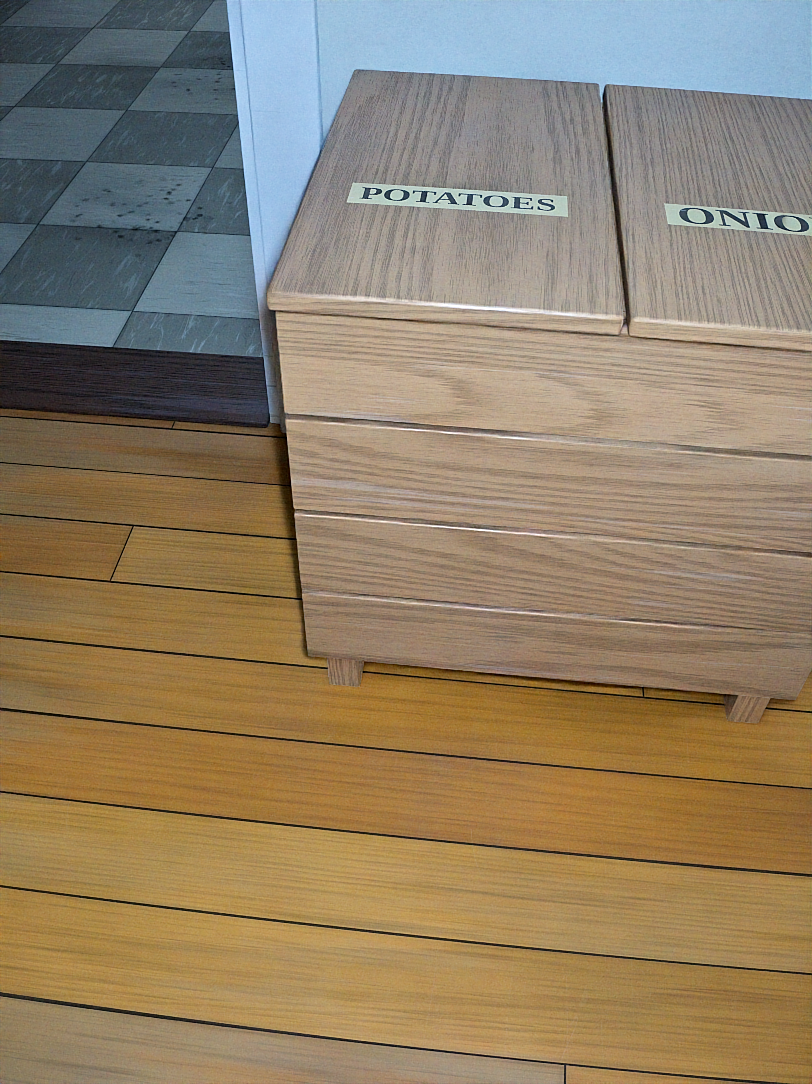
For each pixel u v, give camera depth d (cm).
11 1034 69.3
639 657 81.6
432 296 57.5
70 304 136.1
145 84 192.9
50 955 73.4
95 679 91.5
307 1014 70.8
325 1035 69.8
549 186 67.8
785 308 57.4
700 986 72.5
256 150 91.6
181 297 137.6
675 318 56.3
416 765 85.7
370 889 77.7
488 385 63.1
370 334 61.2
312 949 74.2
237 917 75.9
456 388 63.5
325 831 81.1
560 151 71.8
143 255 145.7
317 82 86.5
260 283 104.1
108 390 121.6
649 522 70.3
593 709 90.0
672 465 66.2
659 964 73.7
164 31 215.0
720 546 71.8
